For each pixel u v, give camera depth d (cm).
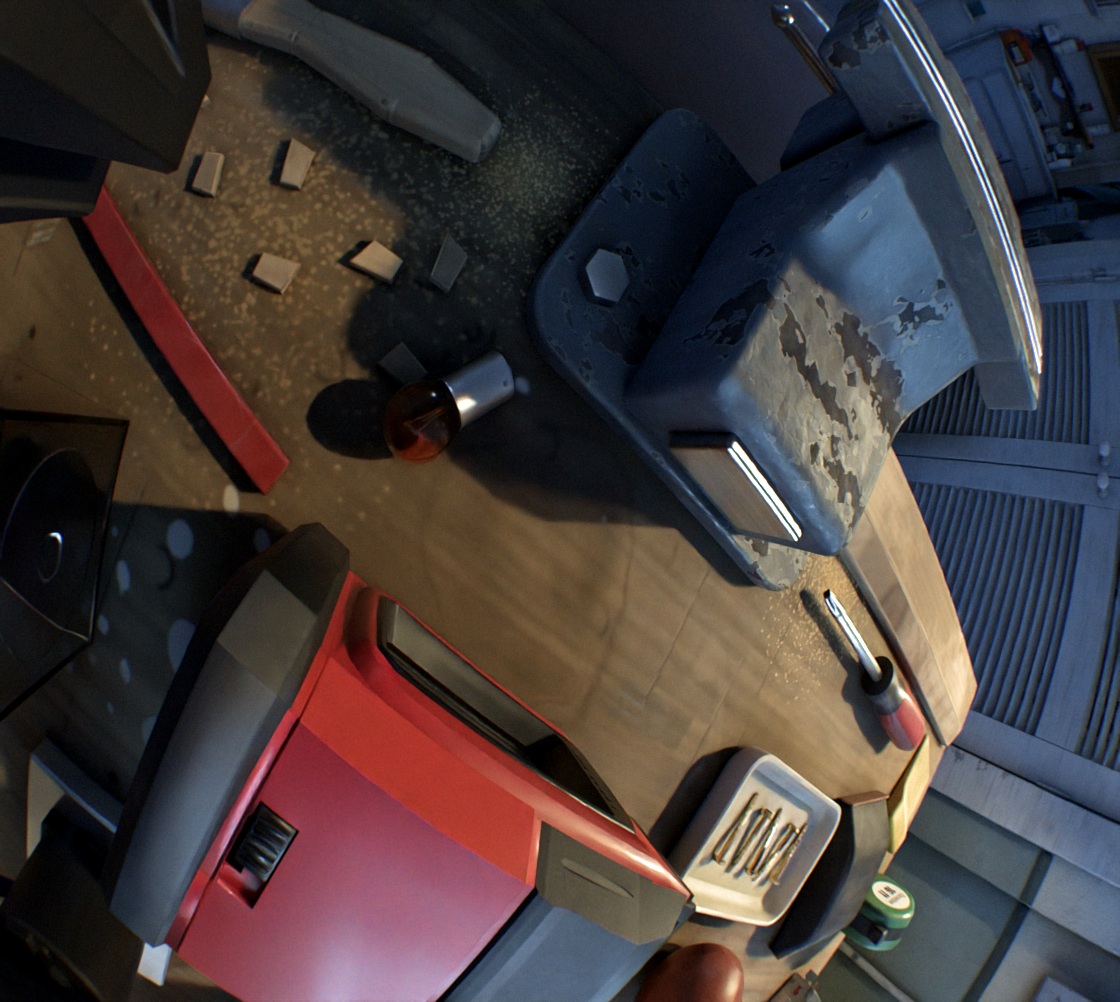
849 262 12.3
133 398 12.8
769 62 58.6
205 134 12.4
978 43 105.9
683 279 18.0
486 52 15.7
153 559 13.6
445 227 16.1
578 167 17.5
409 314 16.1
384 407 16.1
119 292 12.0
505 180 16.6
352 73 12.9
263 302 14.2
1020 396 12.1
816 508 14.2
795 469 13.6
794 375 13.0
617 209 16.8
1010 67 86.9
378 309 15.7
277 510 15.2
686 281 18.0
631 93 17.9
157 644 13.8
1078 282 70.0
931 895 61.6
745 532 19.2
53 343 11.0
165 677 13.9
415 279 16.0
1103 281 59.9
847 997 62.6
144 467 13.2
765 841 24.5
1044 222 172.2
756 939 27.3
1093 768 38.5
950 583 90.9
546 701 19.2
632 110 18.0
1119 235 115.5
